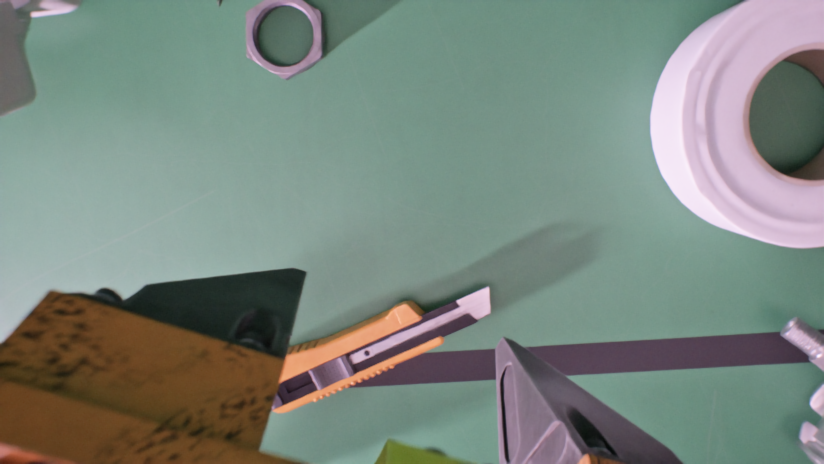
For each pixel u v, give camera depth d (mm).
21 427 82
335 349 424
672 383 434
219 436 93
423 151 424
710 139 360
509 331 436
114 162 438
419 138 423
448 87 418
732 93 356
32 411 84
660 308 428
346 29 417
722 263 421
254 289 145
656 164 416
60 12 414
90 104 434
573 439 128
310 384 430
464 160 423
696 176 363
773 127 408
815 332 383
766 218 363
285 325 131
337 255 437
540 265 429
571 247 426
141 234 444
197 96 429
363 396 449
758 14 350
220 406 98
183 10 422
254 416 98
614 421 149
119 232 445
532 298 432
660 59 407
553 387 156
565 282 429
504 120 418
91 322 102
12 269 453
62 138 439
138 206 441
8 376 88
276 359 110
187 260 444
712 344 428
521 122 418
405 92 420
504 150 421
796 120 407
